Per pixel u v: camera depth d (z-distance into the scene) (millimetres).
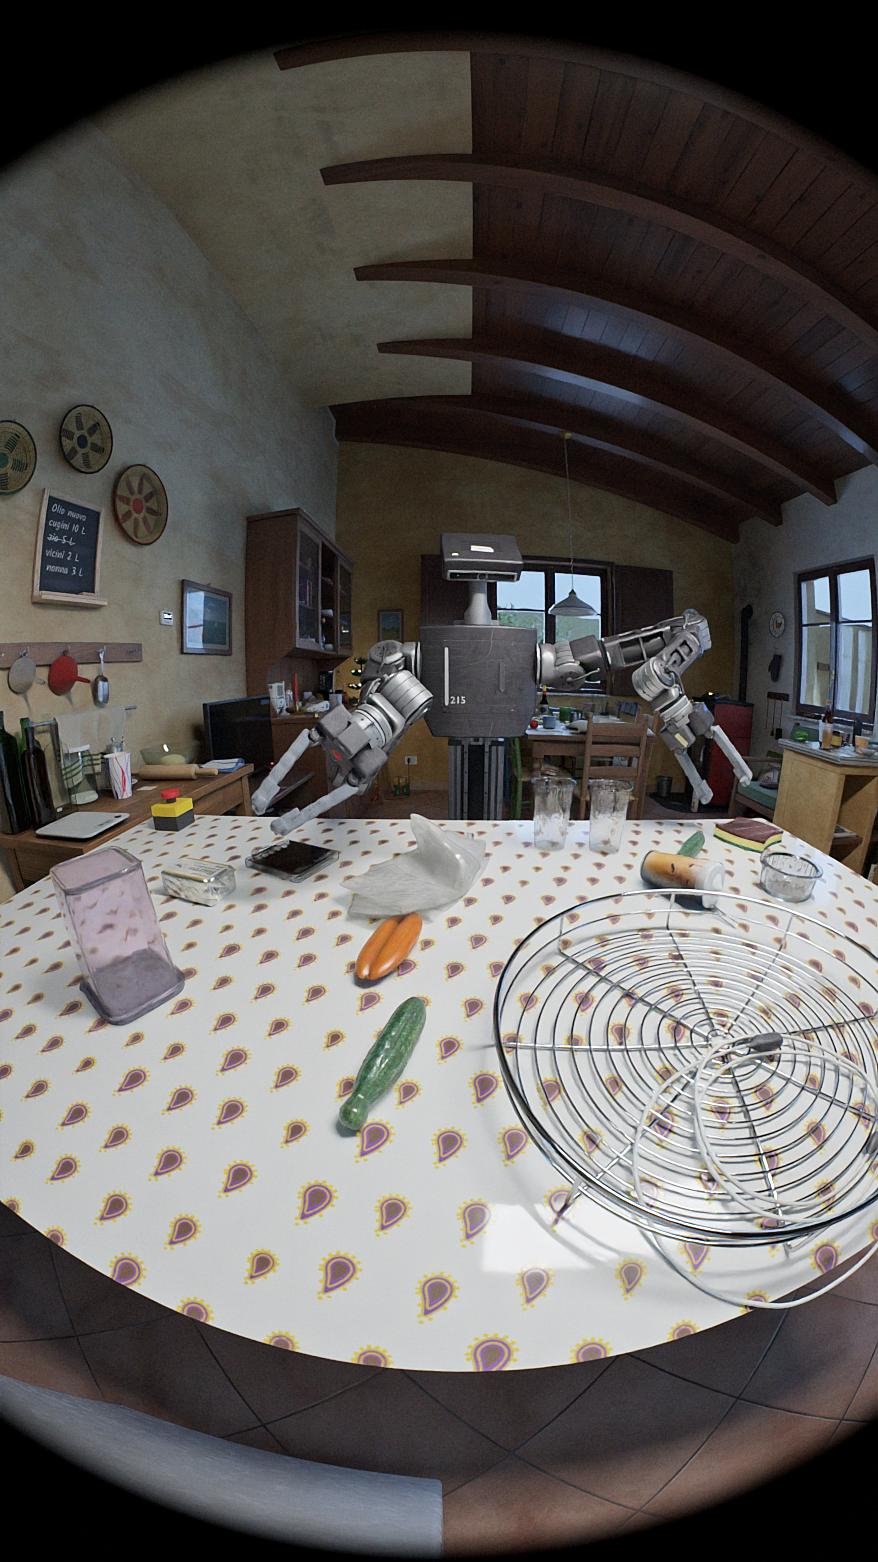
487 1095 267
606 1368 252
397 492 3598
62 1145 158
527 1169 204
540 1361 77
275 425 2122
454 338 1814
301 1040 317
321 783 2440
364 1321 103
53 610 910
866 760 1418
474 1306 114
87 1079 224
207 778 1338
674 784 4191
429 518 3660
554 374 1911
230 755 1826
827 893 489
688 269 768
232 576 2017
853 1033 233
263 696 2144
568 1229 157
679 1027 311
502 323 1645
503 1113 250
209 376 1303
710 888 482
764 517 2644
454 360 2066
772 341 967
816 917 436
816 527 2180
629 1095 252
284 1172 195
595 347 1665
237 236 701
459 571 936
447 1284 129
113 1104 211
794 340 865
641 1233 144
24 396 477
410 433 3272
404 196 624
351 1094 250
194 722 1818
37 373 470
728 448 2175
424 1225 167
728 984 353
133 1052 267
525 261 1063
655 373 1716
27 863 784
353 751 531
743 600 3472
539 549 3683
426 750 4252
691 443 2337
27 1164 128
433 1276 134
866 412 993
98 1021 290
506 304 1457
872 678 1965
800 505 2281
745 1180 156
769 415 1582
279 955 434
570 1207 172
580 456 3177
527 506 3572
